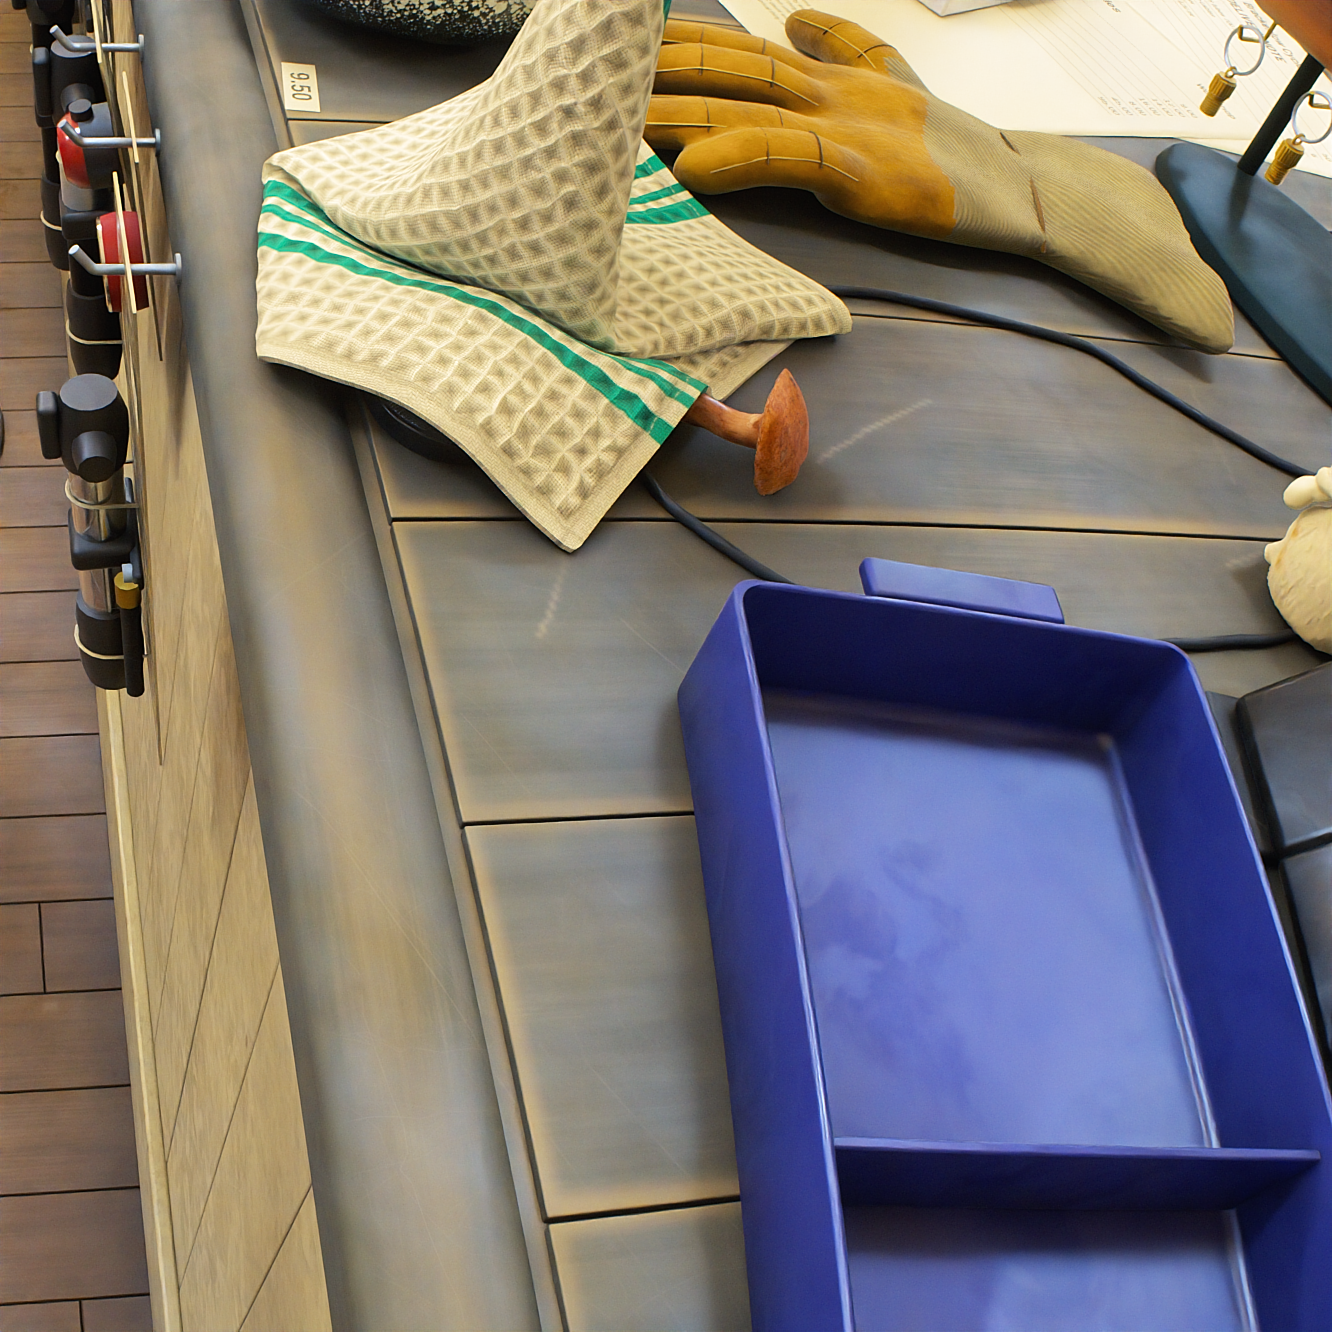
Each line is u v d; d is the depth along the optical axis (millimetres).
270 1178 664
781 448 429
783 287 486
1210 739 356
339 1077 344
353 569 418
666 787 388
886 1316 313
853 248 527
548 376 431
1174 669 373
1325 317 527
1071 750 401
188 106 536
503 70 409
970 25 645
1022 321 516
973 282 525
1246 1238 322
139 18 599
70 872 1372
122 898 1259
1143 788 386
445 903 367
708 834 369
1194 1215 329
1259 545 465
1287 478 487
